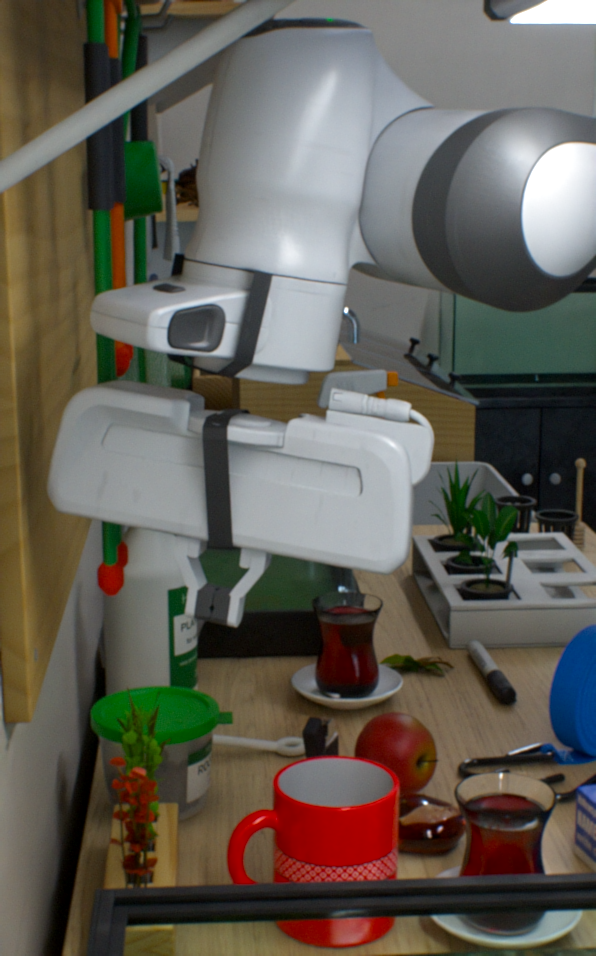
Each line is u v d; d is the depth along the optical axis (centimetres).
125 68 120.7
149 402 76.2
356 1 416.0
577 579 151.1
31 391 83.6
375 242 77.1
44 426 89.9
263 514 77.1
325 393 173.9
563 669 115.0
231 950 89.6
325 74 71.6
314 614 139.8
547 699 130.4
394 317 436.9
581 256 71.8
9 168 55.3
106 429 77.9
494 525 146.4
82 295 119.5
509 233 69.4
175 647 122.6
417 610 156.0
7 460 77.5
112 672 123.8
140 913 77.6
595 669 115.0
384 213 75.3
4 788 81.1
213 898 78.4
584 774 114.7
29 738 92.6
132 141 122.3
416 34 419.0
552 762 116.9
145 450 77.9
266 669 138.3
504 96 424.4
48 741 103.2
